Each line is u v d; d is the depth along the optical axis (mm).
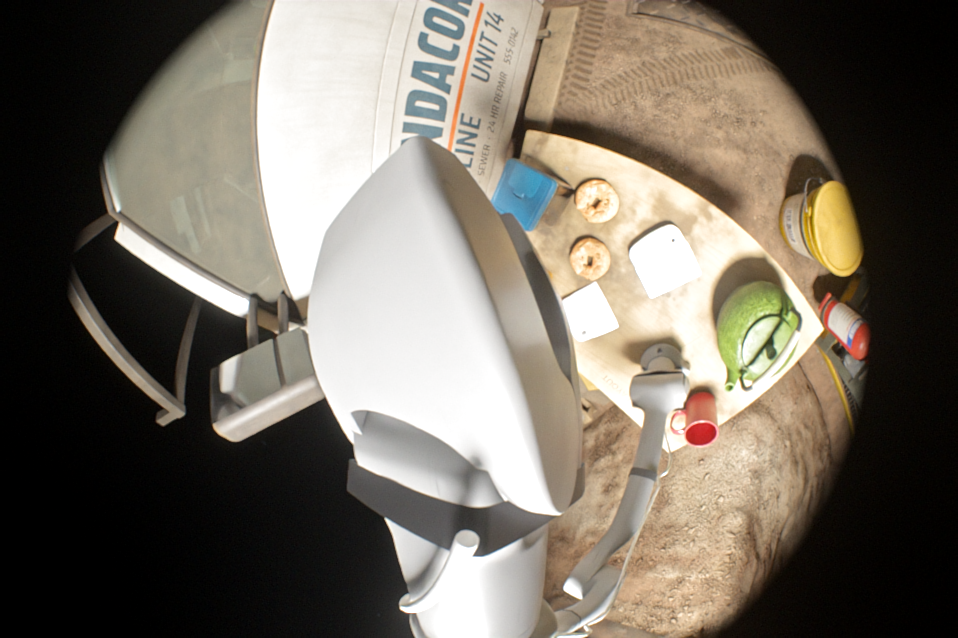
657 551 316
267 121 188
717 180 395
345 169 400
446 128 485
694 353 291
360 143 376
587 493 1061
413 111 390
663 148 526
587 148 307
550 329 84
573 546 773
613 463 1005
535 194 338
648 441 236
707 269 230
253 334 386
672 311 312
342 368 53
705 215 198
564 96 703
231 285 374
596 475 1084
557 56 379
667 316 324
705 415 234
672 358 321
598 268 389
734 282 191
